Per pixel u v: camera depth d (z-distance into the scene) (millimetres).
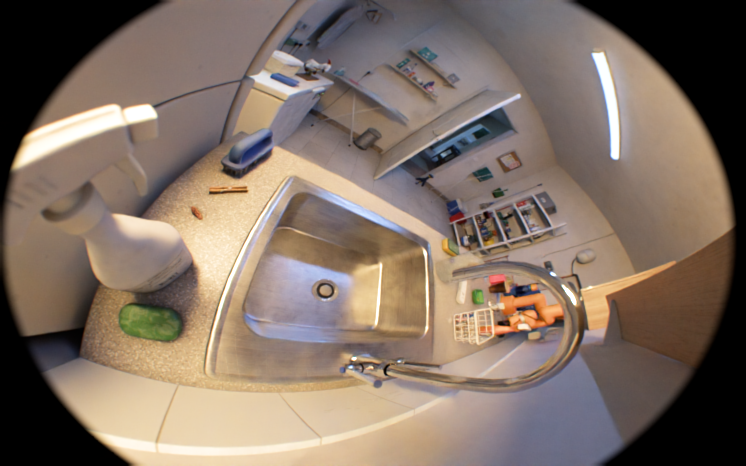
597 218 1622
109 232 53
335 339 328
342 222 523
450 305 603
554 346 470
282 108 741
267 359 214
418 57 1171
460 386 154
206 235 237
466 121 1380
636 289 178
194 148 240
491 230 2839
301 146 1728
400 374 222
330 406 175
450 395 227
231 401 126
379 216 538
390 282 669
